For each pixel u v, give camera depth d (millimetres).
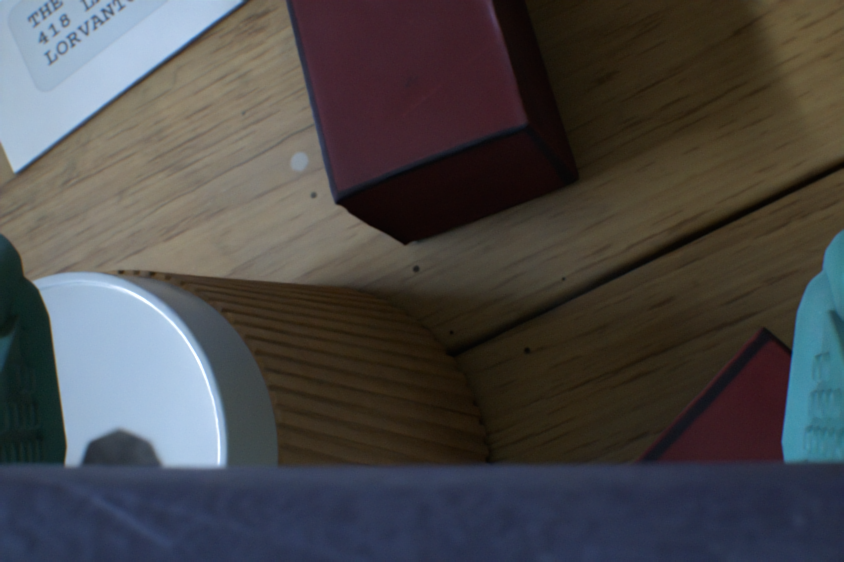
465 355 323
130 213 365
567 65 327
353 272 338
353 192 285
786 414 136
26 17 390
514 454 314
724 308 302
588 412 310
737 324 301
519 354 318
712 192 308
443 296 328
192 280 250
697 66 315
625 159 317
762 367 247
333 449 247
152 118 369
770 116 306
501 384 318
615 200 316
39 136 379
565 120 324
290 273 343
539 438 313
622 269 316
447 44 282
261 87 357
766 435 245
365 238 338
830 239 296
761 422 245
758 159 306
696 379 302
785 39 308
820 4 307
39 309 129
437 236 331
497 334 329
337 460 250
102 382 230
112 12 378
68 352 234
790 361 245
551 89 323
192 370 224
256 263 348
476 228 328
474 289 325
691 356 303
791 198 302
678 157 313
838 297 124
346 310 294
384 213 304
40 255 374
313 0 296
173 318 225
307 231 345
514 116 274
